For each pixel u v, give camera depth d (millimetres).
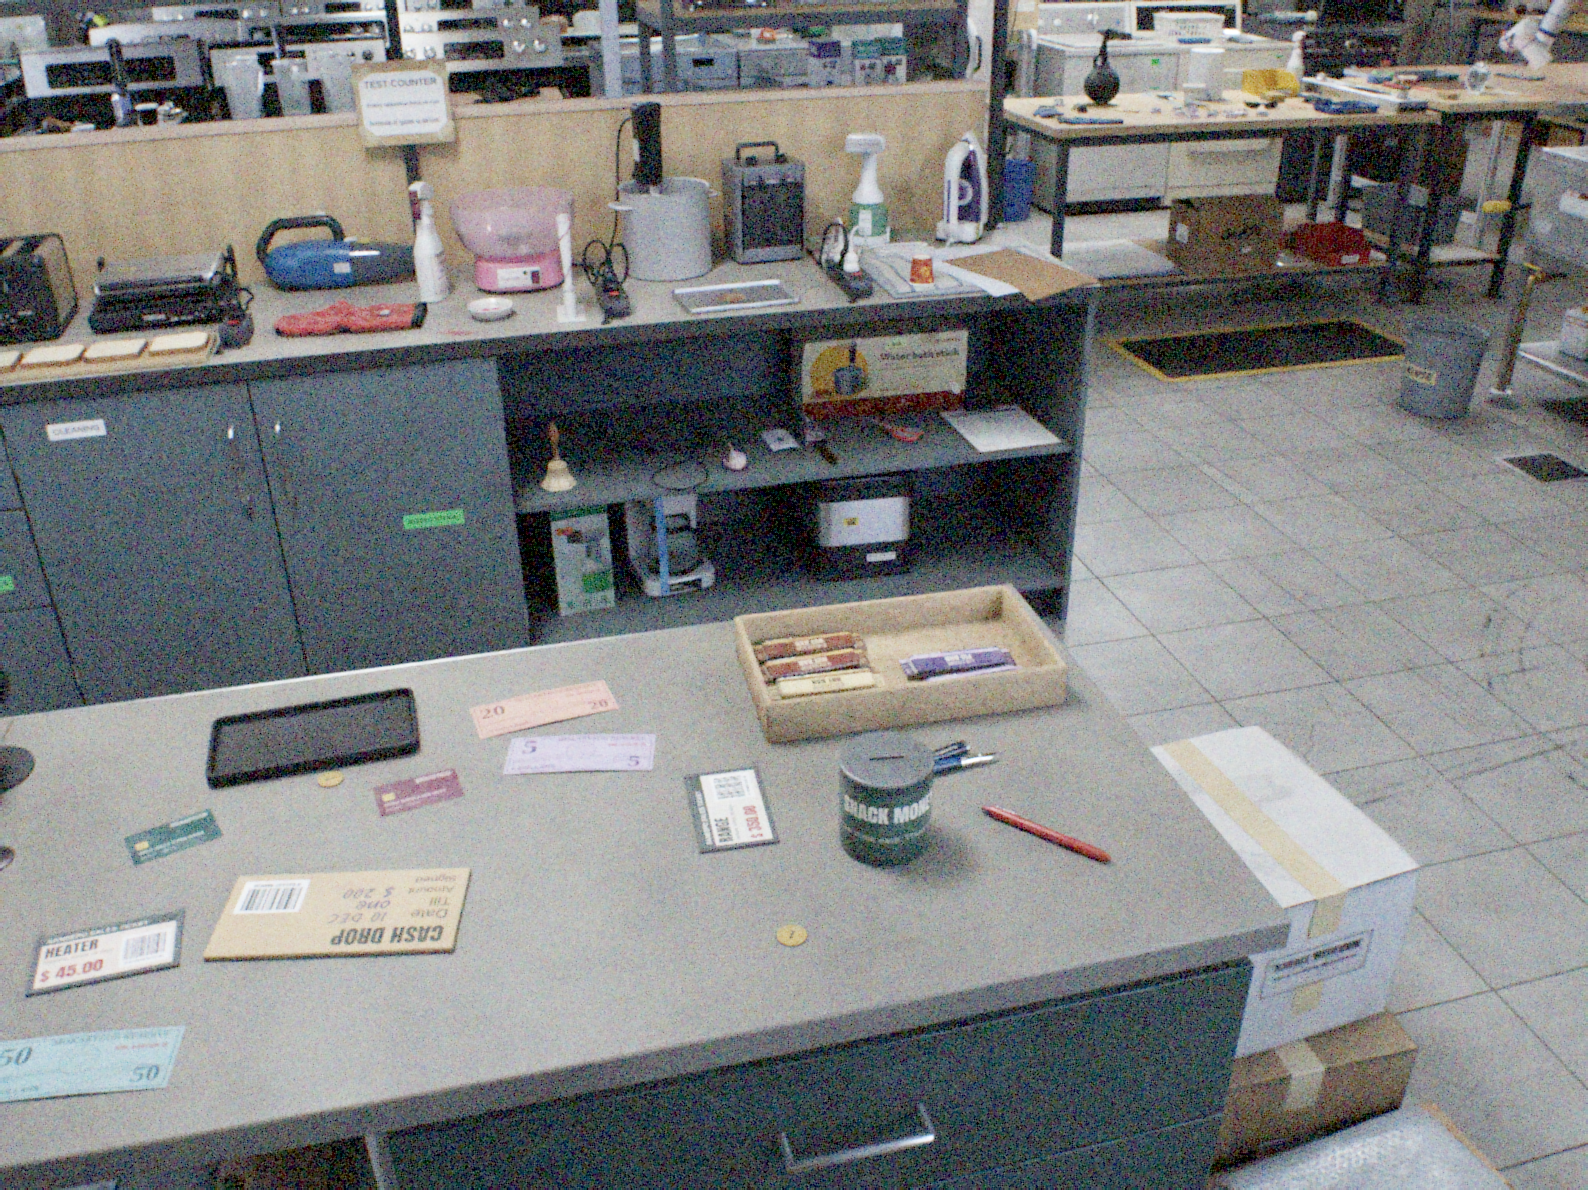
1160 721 3122
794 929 1192
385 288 3164
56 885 1252
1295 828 1790
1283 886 1684
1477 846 2699
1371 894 1697
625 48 6901
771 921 1204
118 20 8682
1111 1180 1329
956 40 3476
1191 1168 1354
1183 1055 1264
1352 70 7430
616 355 3540
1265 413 4875
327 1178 1305
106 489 2754
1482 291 6295
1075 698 1521
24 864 1279
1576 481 4312
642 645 1638
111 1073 1047
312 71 5854
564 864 1277
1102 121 5352
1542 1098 2131
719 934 1190
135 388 2670
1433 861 2661
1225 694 3219
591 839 1310
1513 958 2415
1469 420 4802
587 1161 1130
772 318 2939
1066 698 1522
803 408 3482
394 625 3059
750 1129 1161
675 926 1200
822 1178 1216
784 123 3396
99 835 1319
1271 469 4419
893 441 3365
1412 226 6210
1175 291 6298
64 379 2628
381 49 5896
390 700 1526
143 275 2891
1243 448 4582
